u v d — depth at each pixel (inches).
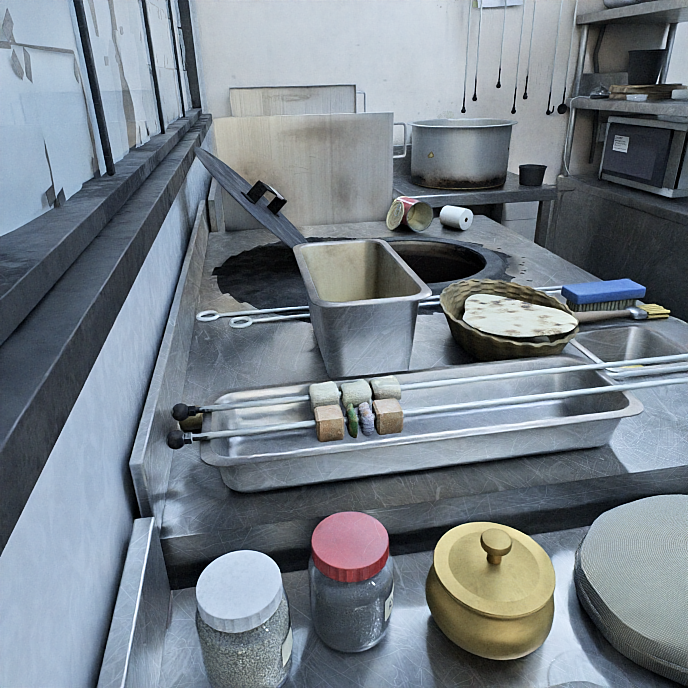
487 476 26.07
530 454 27.00
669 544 21.69
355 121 67.43
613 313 41.44
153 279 32.60
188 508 24.57
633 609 19.70
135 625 17.20
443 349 38.13
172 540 23.11
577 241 106.90
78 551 16.21
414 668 19.81
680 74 107.97
